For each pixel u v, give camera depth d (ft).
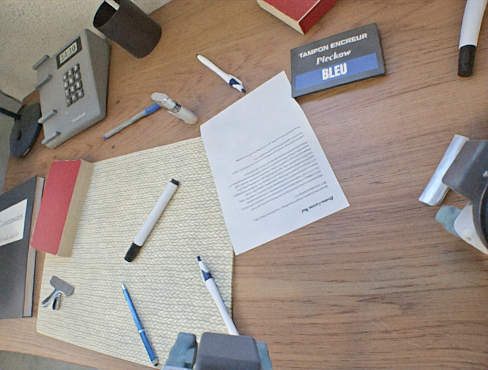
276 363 1.090
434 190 0.965
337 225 1.109
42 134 2.504
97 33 2.319
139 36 1.880
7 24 2.158
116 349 1.471
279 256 1.189
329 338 1.025
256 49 1.531
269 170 1.309
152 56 1.973
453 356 0.837
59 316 1.763
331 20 1.350
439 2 1.117
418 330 0.898
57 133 2.169
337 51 1.249
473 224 0.551
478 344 0.818
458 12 1.073
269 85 1.428
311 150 1.235
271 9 1.482
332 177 1.162
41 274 1.992
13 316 1.943
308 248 1.141
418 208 0.990
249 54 1.546
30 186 2.242
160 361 1.325
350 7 1.316
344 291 1.041
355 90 1.208
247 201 1.321
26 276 1.988
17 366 5.946
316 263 1.112
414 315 0.916
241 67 1.551
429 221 0.964
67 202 1.855
